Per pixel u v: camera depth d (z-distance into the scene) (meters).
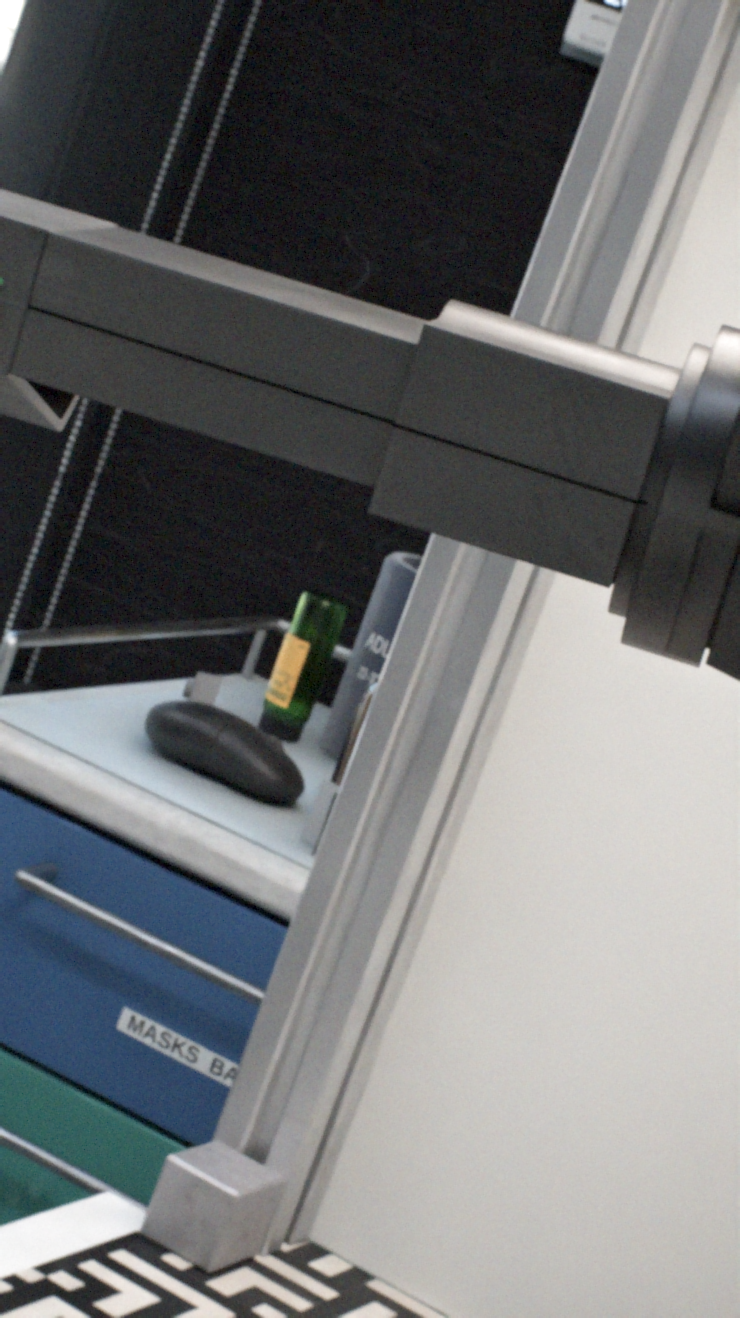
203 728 1.973
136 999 1.899
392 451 0.424
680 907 1.265
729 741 1.255
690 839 1.263
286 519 2.414
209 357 0.429
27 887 1.881
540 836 1.292
